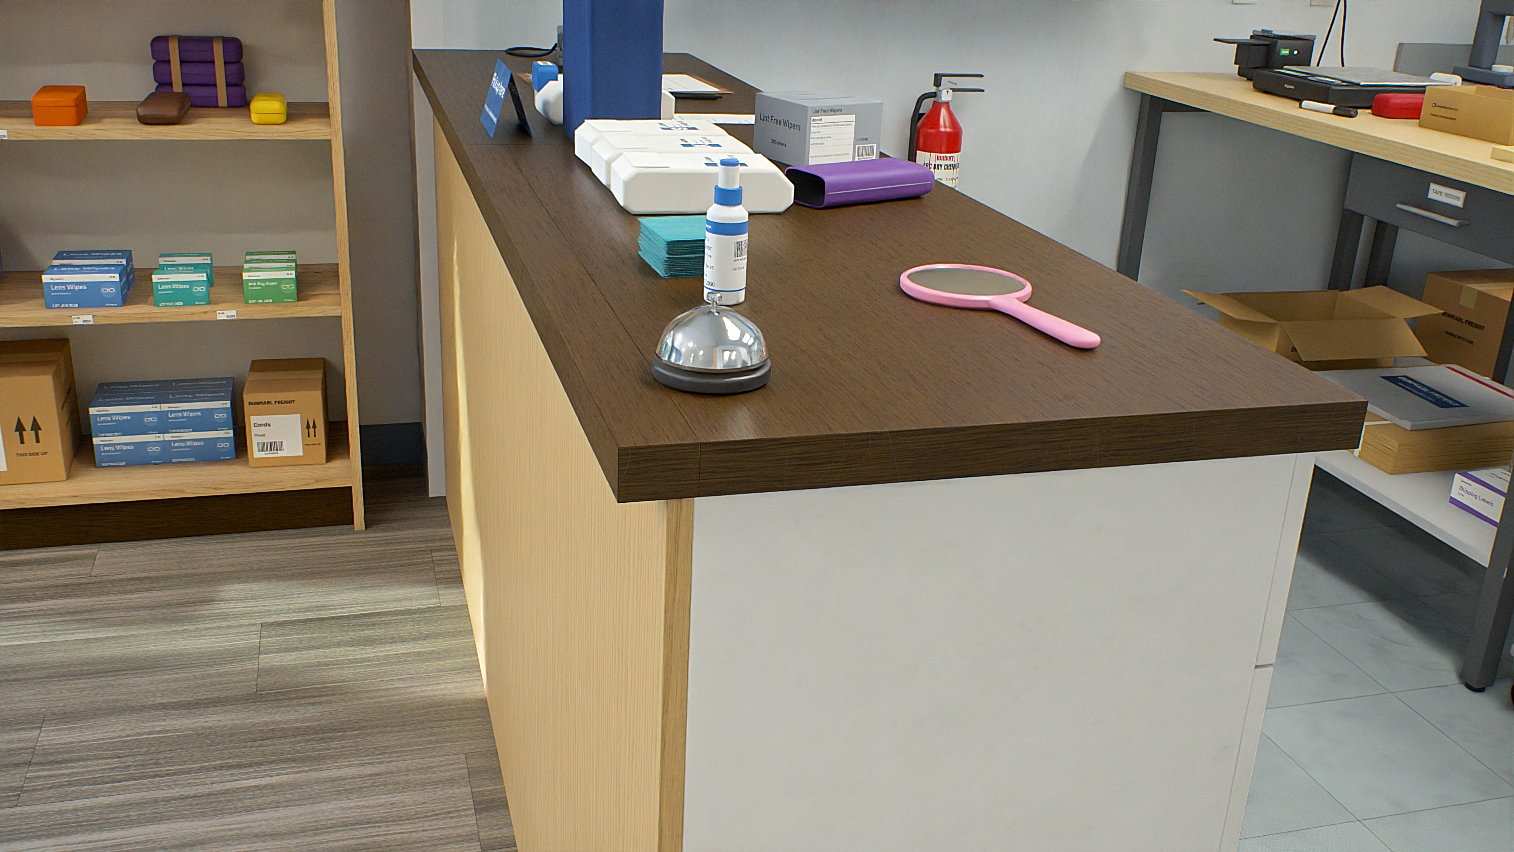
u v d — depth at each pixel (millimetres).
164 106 2561
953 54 3272
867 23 3190
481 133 1894
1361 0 3520
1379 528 3162
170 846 1956
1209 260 3665
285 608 2594
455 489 2776
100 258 2740
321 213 2987
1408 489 2723
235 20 2811
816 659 981
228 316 2688
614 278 1239
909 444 929
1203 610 1063
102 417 2820
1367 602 2819
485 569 2225
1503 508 2413
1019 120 3377
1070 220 3510
